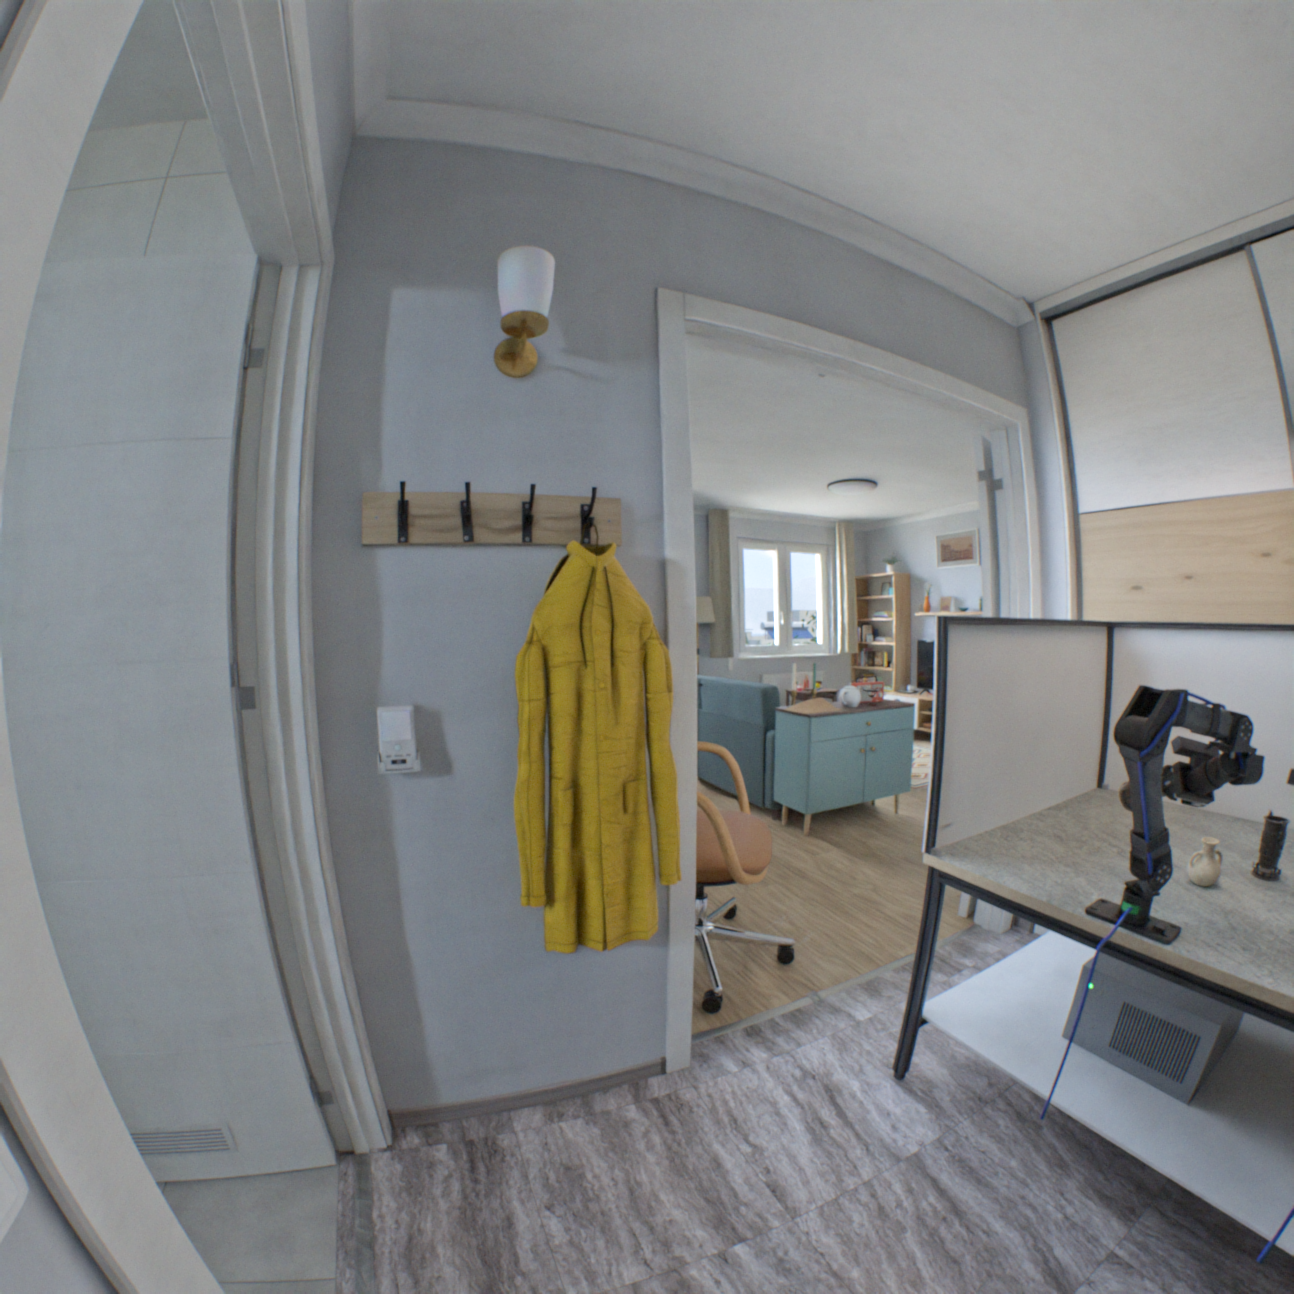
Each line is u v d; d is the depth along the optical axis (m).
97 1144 0.176
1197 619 1.340
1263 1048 0.726
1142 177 0.894
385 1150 1.073
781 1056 1.446
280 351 0.912
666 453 1.286
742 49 0.831
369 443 1.074
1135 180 0.916
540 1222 0.907
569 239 1.177
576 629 1.165
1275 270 0.835
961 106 0.879
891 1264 0.721
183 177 0.835
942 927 2.065
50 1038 0.172
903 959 1.877
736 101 0.998
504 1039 1.255
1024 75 0.727
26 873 0.188
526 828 1.144
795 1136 1.130
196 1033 0.869
